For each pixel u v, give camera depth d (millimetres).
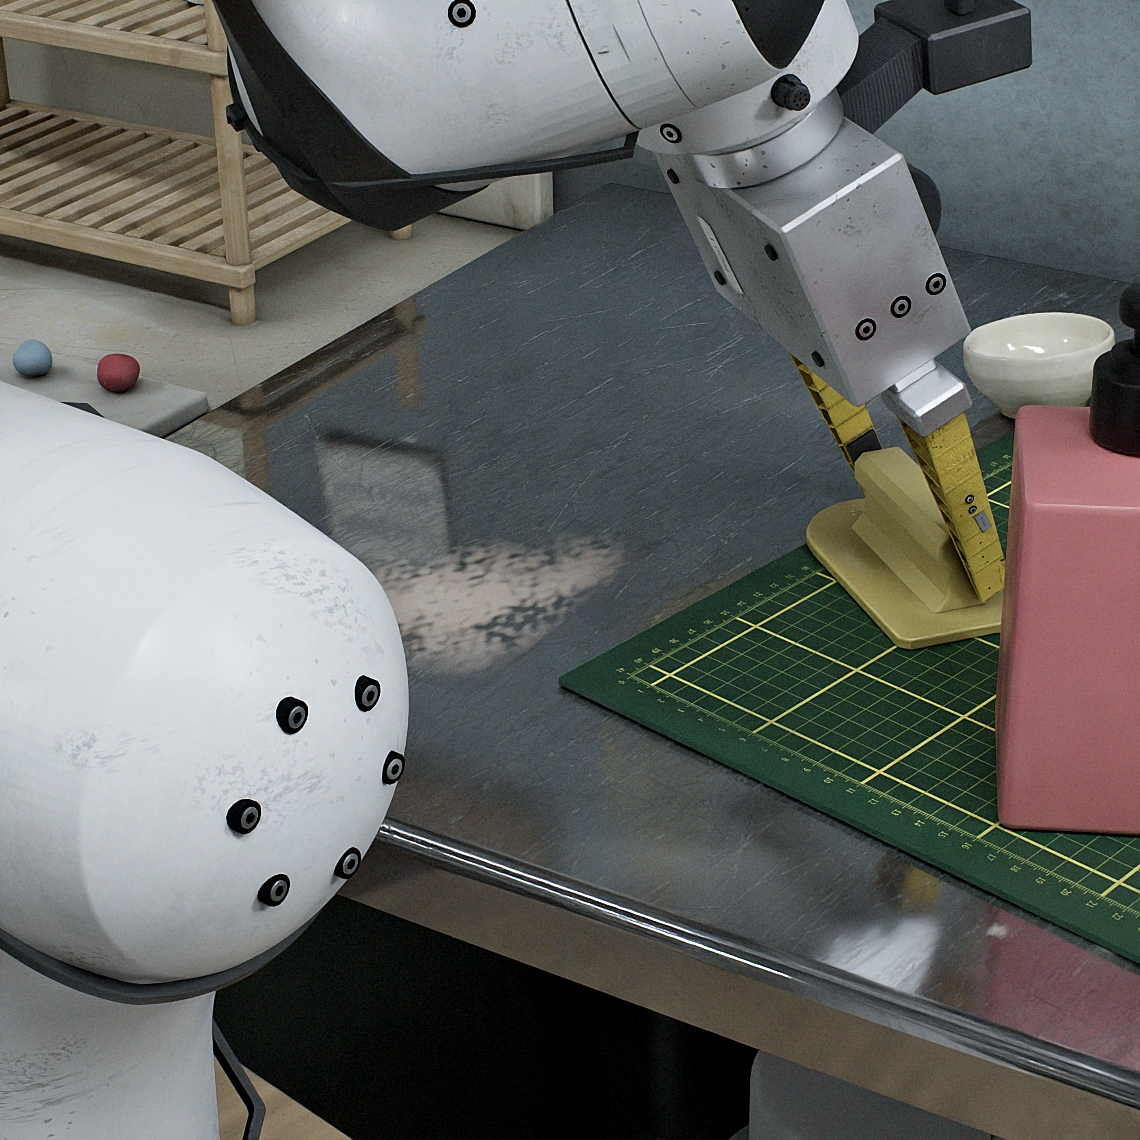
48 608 479
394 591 1021
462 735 924
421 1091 1645
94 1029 540
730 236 912
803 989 798
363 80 730
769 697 936
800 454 1127
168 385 1288
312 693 487
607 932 834
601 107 738
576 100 734
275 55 724
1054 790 844
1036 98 1314
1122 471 804
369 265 1463
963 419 906
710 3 712
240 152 1344
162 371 1334
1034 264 1325
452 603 1011
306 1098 1523
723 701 935
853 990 790
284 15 713
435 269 1455
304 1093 1519
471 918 867
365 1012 1559
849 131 875
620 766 904
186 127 1616
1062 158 1320
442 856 864
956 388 891
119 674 470
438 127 739
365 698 498
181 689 472
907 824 861
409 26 725
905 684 943
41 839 477
